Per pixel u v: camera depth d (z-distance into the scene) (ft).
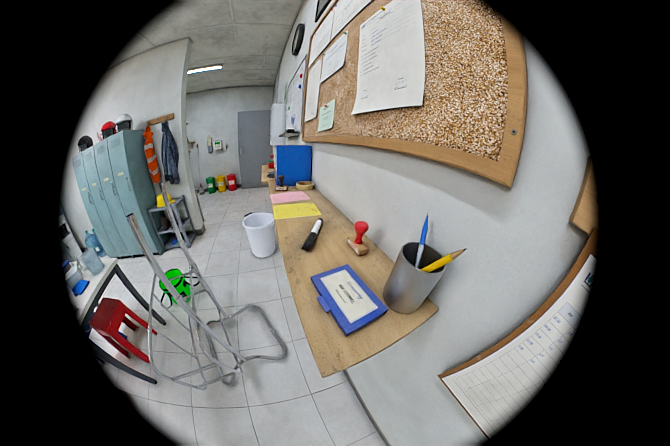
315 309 0.700
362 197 1.318
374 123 0.954
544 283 0.198
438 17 0.235
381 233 1.145
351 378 2.048
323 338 0.569
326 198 2.066
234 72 6.108
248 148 10.957
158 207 4.003
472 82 0.315
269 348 2.715
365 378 1.550
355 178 1.375
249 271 4.740
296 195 2.088
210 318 2.987
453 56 0.320
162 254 4.451
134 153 2.659
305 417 1.469
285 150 2.164
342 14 0.788
